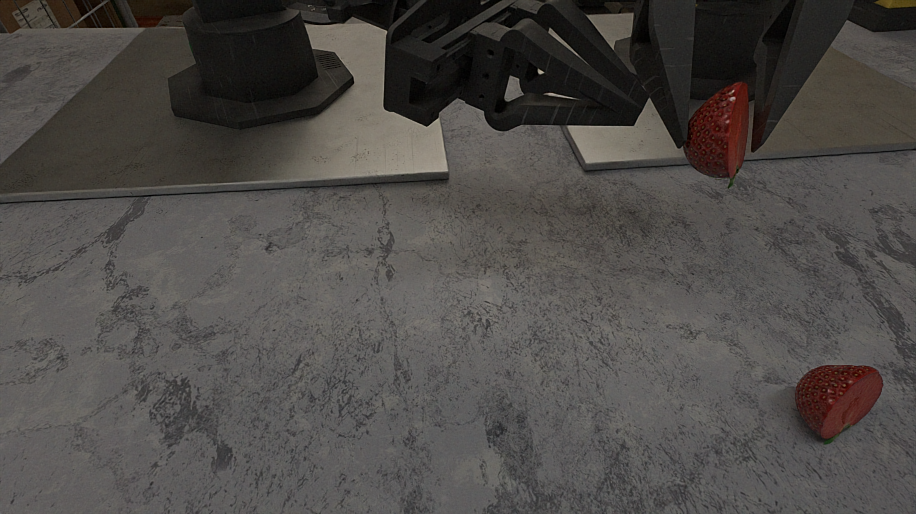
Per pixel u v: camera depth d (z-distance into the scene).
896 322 0.332
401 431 0.274
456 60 0.254
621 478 0.255
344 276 0.363
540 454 0.264
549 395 0.290
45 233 0.399
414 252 0.382
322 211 0.420
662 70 0.233
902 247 0.386
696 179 0.455
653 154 0.470
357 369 0.303
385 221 0.410
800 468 0.260
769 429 0.276
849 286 0.356
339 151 0.474
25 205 0.425
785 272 0.366
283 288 0.354
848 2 0.213
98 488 0.253
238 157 0.466
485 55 0.239
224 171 0.448
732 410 0.284
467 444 0.268
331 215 0.416
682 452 0.265
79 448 0.268
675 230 0.402
